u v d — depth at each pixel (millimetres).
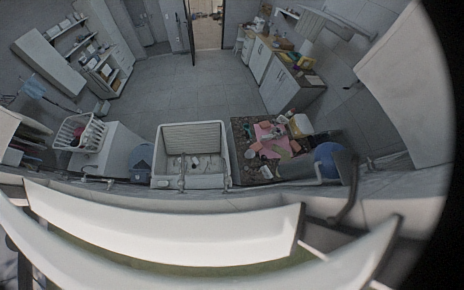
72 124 1654
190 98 2206
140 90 2503
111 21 1964
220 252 190
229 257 188
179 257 196
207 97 2178
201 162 1000
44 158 1107
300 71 1162
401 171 96
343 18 587
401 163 136
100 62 1771
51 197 227
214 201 329
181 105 2140
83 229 216
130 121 2081
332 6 638
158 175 798
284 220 182
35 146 806
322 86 1021
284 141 736
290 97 1273
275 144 731
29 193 243
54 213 227
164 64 2953
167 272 959
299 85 1075
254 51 2047
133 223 203
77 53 1626
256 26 1931
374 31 379
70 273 53
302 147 700
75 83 1549
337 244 92
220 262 189
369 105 584
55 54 1105
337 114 936
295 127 701
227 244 189
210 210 317
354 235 75
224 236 190
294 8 1146
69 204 219
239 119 859
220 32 3858
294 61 1273
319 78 1074
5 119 223
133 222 203
